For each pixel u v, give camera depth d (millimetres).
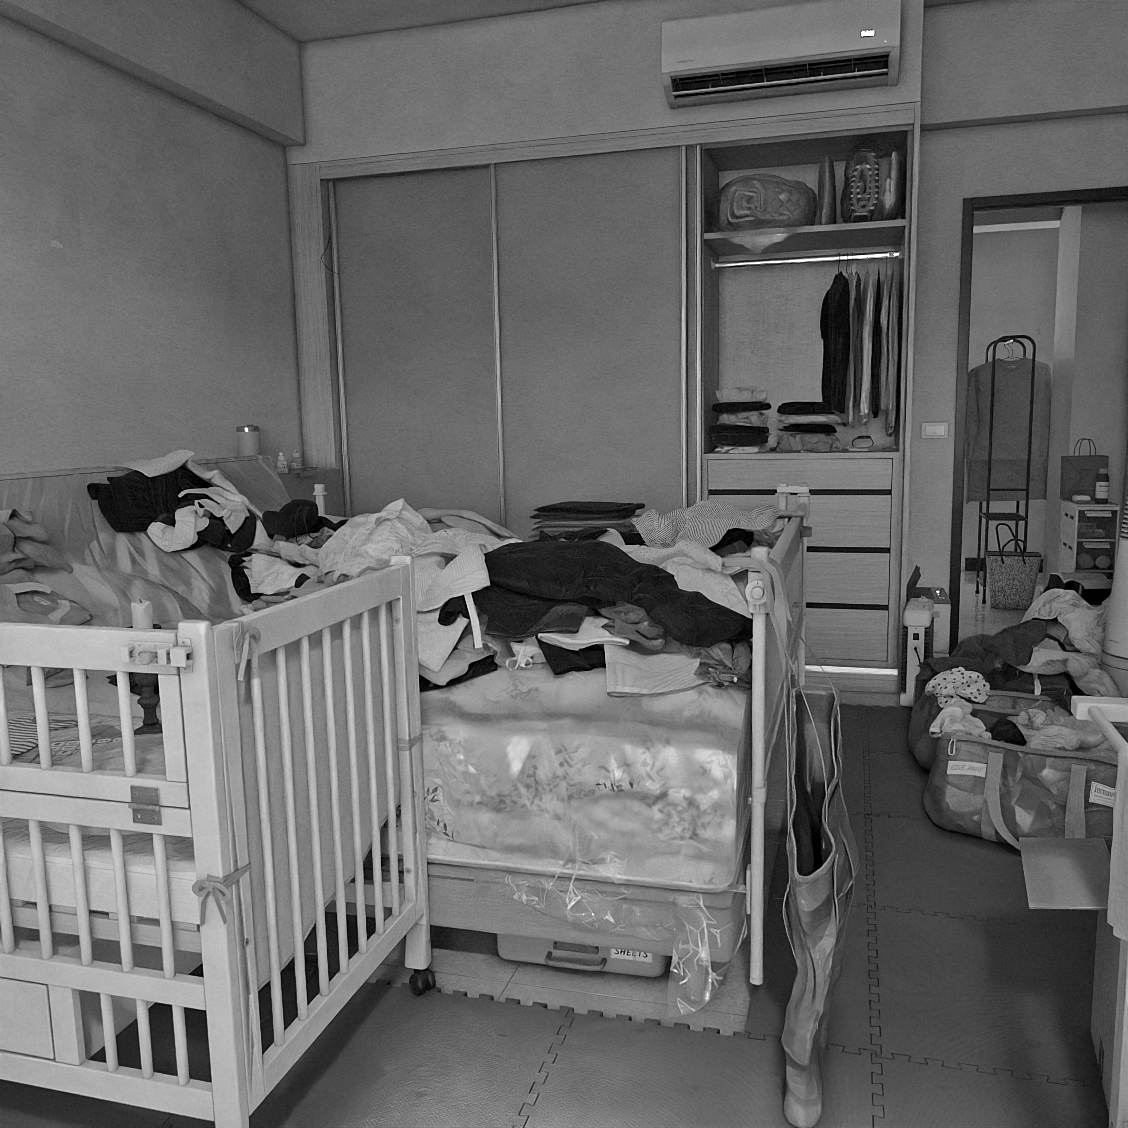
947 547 4867
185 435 4131
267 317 4689
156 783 1447
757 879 2027
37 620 2586
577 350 4583
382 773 1990
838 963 1931
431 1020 2061
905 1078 1852
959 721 2933
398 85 4611
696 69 4035
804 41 3906
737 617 2236
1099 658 3743
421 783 2108
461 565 2271
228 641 1443
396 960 2313
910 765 3479
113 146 3699
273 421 4755
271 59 4483
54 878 1560
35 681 1485
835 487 4440
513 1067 1907
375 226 4829
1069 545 5359
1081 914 2436
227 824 1453
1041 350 7328
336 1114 1788
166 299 4000
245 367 4528
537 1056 1938
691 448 4536
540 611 2241
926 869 2691
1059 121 4478
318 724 1746
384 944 1953
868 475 4394
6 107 3232
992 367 6178
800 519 3162
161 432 3988
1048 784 2724
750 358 4971
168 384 4023
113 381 3724
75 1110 1813
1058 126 4481
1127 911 1184
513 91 4471
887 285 4457
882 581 4443
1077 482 5397
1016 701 3276
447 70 4538
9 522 2796
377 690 1963
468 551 2310
